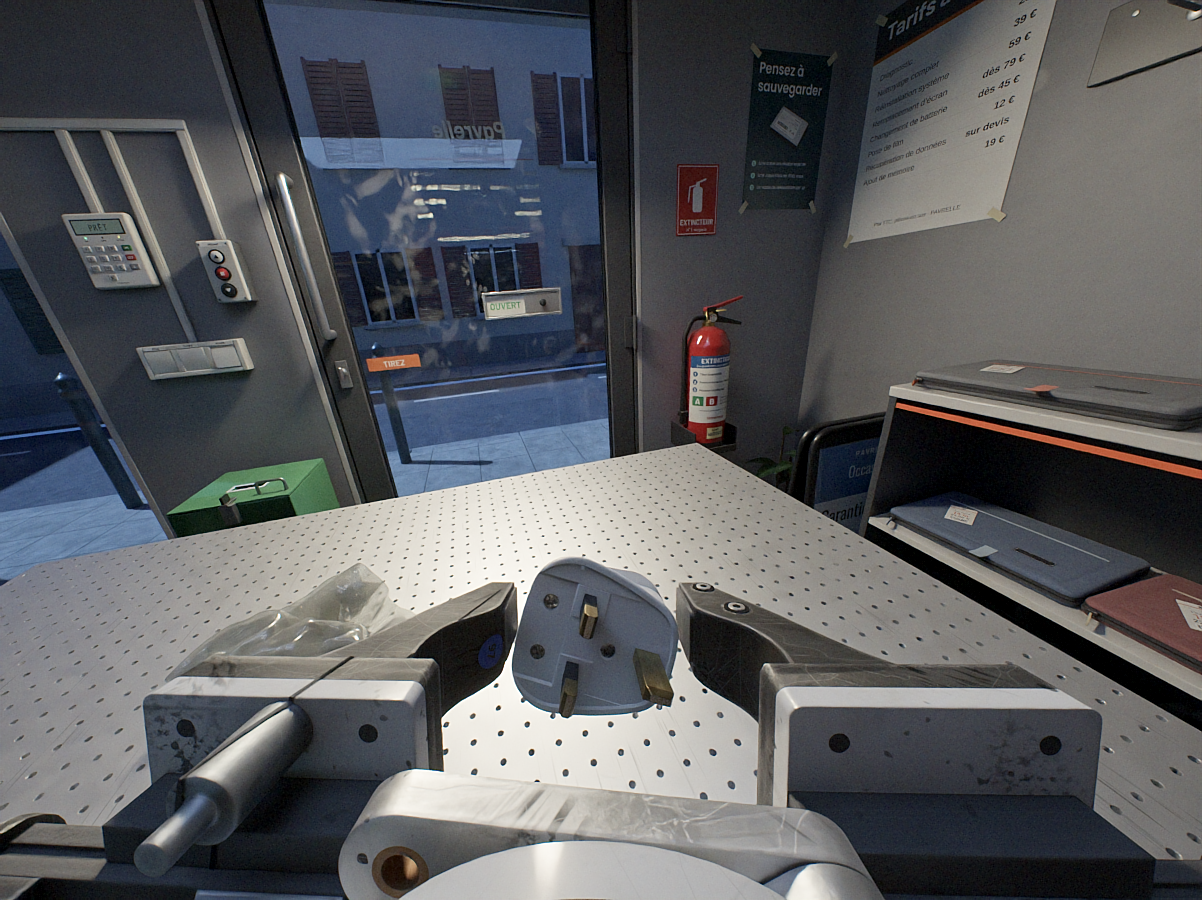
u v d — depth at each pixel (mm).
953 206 1020
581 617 114
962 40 946
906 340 1190
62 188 855
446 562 607
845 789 54
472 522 714
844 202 1304
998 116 908
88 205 868
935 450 1021
